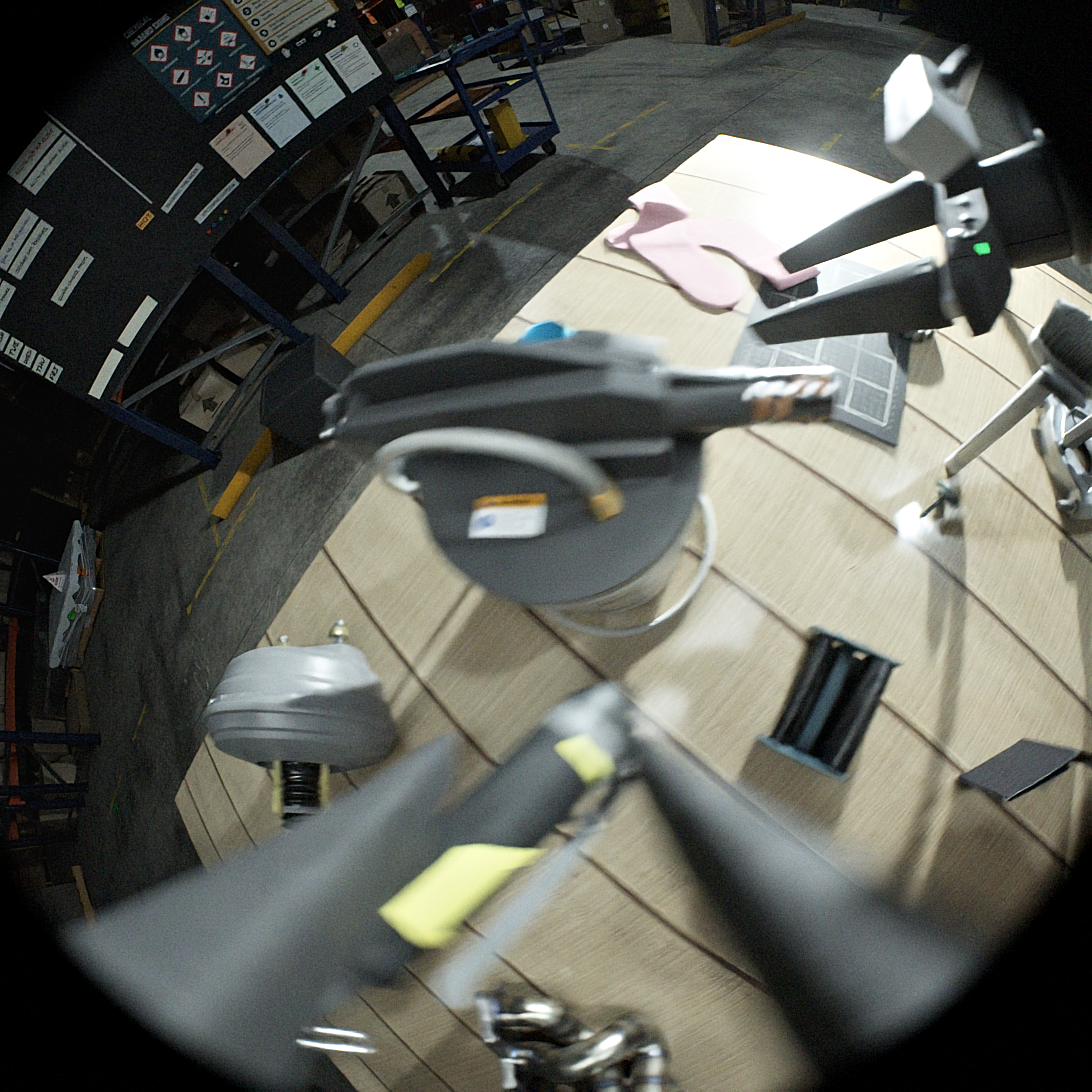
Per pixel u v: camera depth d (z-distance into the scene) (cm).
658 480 21.1
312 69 109.7
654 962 26.2
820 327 17.9
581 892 31.6
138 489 281.9
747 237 48.0
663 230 53.0
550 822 10.1
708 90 187.9
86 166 70.6
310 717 30.0
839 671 30.0
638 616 39.2
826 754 26.6
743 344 43.5
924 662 27.4
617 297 52.4
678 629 37.5
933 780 23.2
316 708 30.3
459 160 201.4
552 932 30.6
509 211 191.8
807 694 29.4
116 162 79.6
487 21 397.8
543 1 416.5
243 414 223.6
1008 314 30.3
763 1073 15.6
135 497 280.4
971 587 27.1
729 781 31.2
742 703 33.2
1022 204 6.2
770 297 44.1
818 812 27.0
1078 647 19.0
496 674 42.3
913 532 31.3
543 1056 19.6
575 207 174.5
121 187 88.5
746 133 158.2
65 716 259.6
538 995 27.7
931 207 12.2
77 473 426.1
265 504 182.9
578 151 196.4
